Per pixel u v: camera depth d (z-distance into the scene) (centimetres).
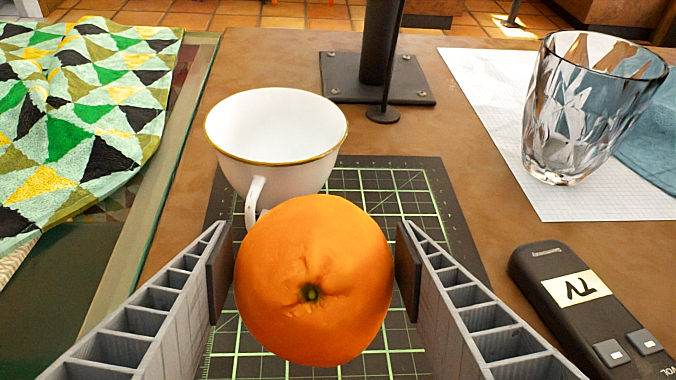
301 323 13.5
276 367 22.0
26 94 33.8
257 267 14.3
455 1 303.1
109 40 47.4
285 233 14.3
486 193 33.9
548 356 8.8
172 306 10.3
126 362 9.4
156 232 28.7
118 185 31.2
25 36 48.5
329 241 13.9
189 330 11.1
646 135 39.3
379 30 41.2
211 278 12.9
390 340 23.5
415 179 34.1
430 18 310.8
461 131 40.3
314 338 13.8
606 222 32.3
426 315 12.5
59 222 28.0
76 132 32.1
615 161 38.3
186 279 11.9
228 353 22.3
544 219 31.9
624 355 21.9
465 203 32.8
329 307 13.6
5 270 25.0
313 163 24.2
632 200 34.3
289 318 13.6
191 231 28.9
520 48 56.5
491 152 38.1
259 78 45.5
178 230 28.9
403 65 48.7
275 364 22.1
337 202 15.5
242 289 14.7
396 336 23.7
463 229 30.3
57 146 32.1
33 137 32.5
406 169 35.0
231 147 28.8
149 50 47.8
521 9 365.6
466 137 39.6
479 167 36.3
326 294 13.6
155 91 41.1
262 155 30.8
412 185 33.5
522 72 50.8
